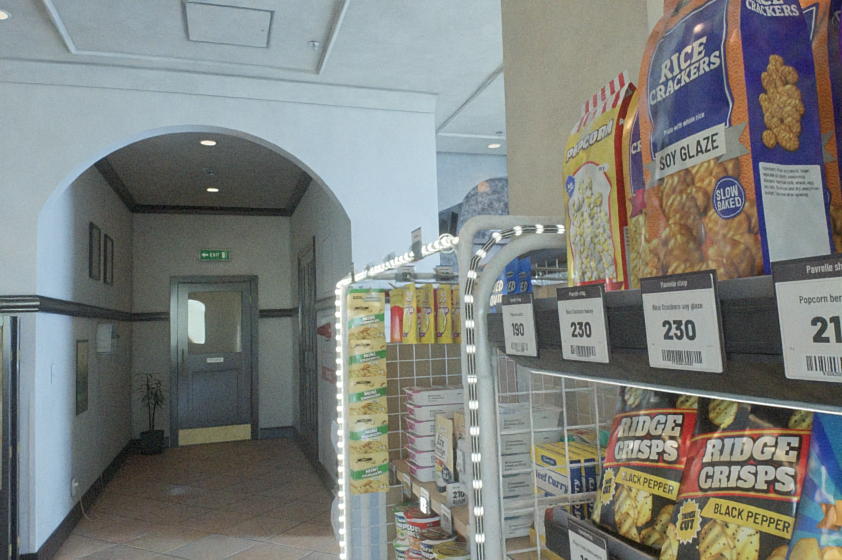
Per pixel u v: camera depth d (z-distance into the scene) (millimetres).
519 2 1879
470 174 6357
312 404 6513
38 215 3913
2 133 3878
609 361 545
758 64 437
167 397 7886
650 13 1295
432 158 4736
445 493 1369
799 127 445
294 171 6485
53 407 4218
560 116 1653
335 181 4491
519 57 1880
